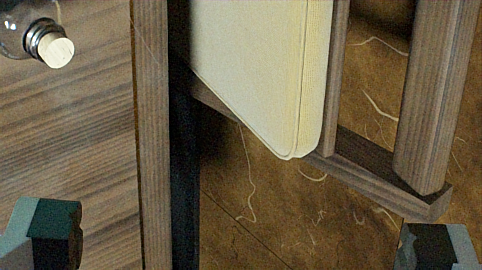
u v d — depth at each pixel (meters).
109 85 0.542
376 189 0.666
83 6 0.498
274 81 0.629
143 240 0.640
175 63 0.789
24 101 0.504
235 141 1.519
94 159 0.566
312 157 0.706
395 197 0.655
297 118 0.626
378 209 1.254
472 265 0.181
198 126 1.599
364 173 0.669
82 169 0.563
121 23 0.523
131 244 0.633
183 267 1.862
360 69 1.177
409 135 0.622
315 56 0.599
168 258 0.670
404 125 0.624
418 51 0.583
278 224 1.500
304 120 0.632
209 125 1.574
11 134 0.510
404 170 0.641
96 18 0.508
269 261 1.572
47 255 0.181
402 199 0.650
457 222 1.124
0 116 0.498
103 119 0.553
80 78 0.524
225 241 1.687
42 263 0.182
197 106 1.570
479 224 1.091
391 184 0.652
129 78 0.550
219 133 1.555
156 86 0.569
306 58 0.599
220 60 0.697
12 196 0.535
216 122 1.550
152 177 0.611
